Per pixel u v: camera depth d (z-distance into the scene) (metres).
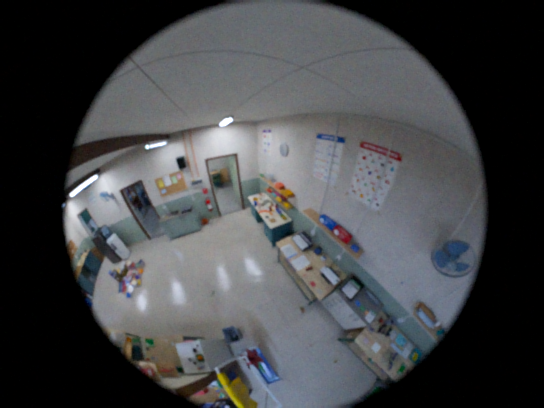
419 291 0.584
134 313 0.923
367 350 0.618
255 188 4.247
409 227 0.776
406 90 0.162
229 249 3.010
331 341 1.230
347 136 1.156
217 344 0.965
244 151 3.347
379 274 1.155
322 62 0.228
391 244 0.990
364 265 1.382
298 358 1.039
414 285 0.667
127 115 0.250
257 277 2.426
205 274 2.343
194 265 2.485
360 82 0.290
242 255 2.887
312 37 0.108
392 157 0.793
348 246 1.449
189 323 1.349
